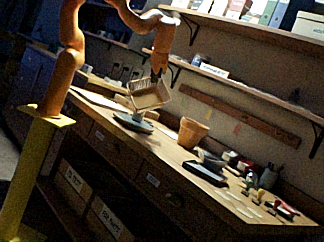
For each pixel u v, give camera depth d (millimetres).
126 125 1612
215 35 2054
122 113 1738
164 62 1453
